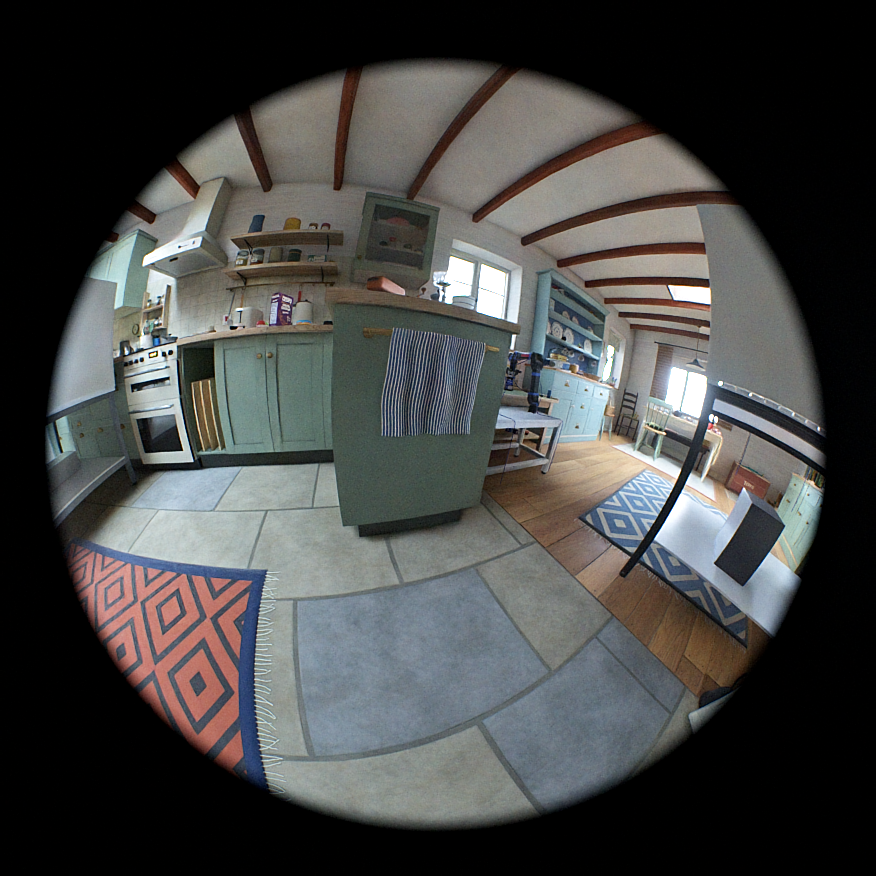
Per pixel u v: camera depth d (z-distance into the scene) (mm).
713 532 529
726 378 288
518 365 2194
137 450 654
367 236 1071
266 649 327
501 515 1106
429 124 388
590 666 345
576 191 747
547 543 909
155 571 308
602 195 662
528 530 999
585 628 481
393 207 1017
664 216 483
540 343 2170
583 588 648
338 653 396
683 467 478
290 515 883
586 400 2425
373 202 946
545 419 1376
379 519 795
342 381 566
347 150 555
